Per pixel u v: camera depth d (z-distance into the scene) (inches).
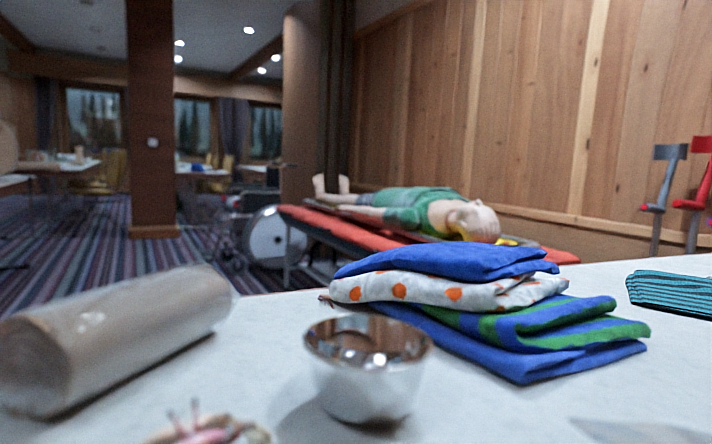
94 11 236.66
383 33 145.65
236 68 364.82
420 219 77.92
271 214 143.37
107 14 239.95
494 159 101.98
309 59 166.81
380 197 92.15
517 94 95.80
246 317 13.70
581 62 82.34
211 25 248.82
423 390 9.86
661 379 11.10
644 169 72.70
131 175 189.85
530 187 93.02
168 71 190.57
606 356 11.69
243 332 12.56
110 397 9.08
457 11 112.85
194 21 242.91
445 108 117.49
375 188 151.26
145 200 193.58
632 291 18.33
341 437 8.09
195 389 9.49
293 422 8.47
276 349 11.56
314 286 134.09
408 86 133.11
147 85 187.81
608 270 22.48
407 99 133.63
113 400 8.98
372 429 8.37
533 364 10.19
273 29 250.23
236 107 394.02
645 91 72.56
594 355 11.60
